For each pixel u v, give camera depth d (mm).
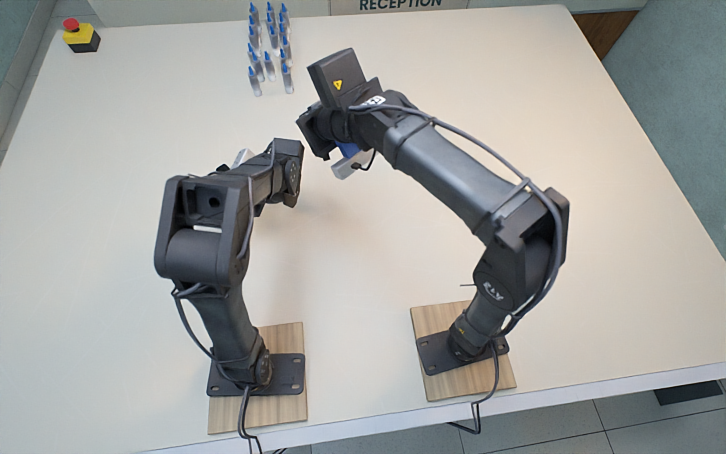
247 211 401
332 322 736
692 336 747
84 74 1034
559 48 1157
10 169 879
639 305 774
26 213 826
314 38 1140
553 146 969
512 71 1100
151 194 859
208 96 1011
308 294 761
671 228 864
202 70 1057
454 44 1149
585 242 839
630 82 1729
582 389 696
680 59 1479
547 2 1504
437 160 368
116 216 830
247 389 564
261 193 488
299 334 706
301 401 652
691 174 1491
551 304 768
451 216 859
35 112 963
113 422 642
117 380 673
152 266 778
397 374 694
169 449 629
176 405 658
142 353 696
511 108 1028
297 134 959
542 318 754
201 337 714
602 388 698
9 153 900
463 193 349
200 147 928
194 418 649
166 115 974
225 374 523
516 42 1164
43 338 703
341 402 669
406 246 819
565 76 1097
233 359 508
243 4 1324
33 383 667
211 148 928
